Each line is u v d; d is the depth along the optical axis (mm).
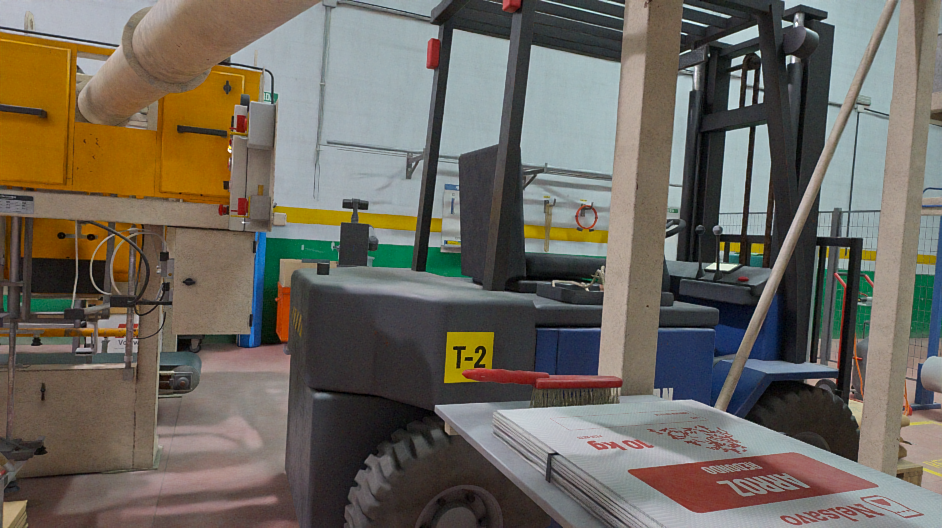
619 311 1172
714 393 2189
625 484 637
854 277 2426
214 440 3112
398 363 1737
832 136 1383
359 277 2092
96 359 3304
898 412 1492
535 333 1821
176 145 2179
